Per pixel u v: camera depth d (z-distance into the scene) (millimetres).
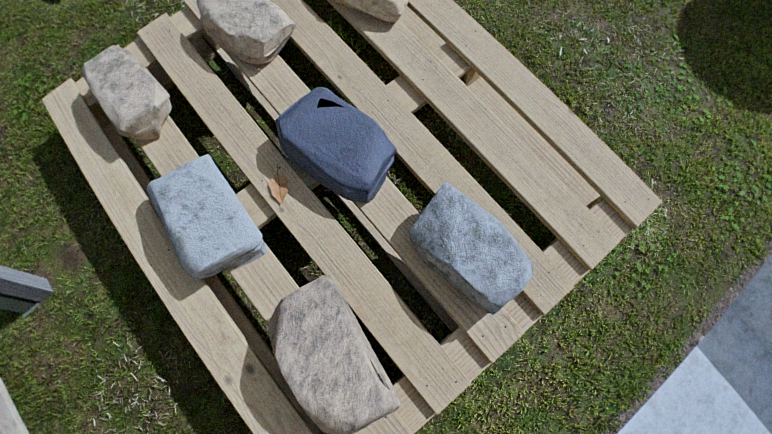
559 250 990
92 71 978
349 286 941
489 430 997
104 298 1069
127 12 1313
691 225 1133
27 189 1147
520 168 1019
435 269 924
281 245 1111
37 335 1039
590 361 1039
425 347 908
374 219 982
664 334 1052
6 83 1239
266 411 870
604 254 965
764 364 1274
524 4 1327
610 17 1321
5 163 1161
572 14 1320
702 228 1135
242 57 1059
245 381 885
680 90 1252
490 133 1043
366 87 1074
